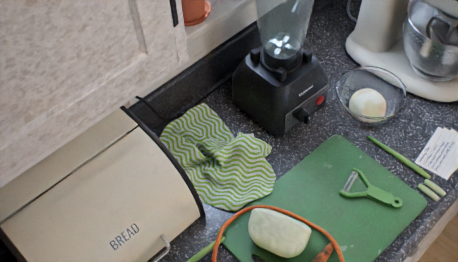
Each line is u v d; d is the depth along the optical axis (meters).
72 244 0.881
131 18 0.546
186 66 1.163
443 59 1.117
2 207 0.886
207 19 1.101
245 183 1.102
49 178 0.920
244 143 1.097
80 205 0.901
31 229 0.869
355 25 1.412
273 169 1.126
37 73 0.498
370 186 1.066
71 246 0.880
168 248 0.958
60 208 0.893
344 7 1.461
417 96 1.245
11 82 0.481
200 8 1.072
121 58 0.570
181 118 1.212
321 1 1.437
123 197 0.929
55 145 0.595
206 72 1.231
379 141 1.164
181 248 1.016
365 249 0.991
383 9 1.199
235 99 1.214
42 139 0.546
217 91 1.274
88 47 0.526
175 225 0.999
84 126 0.613
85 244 0.890
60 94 0.535
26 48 0.472
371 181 1.086
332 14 1.443
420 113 1.212
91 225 0.899
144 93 1.110
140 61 0.588
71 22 0.492
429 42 1.104
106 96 0.580
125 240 0.928
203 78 1.236
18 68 0.478
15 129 0.518
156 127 1.207
